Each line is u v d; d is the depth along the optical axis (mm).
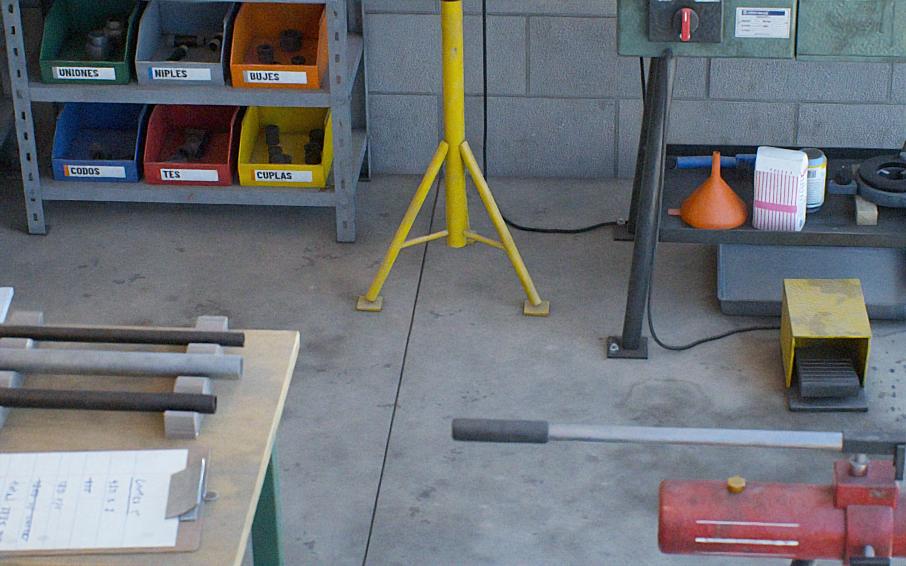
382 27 5418
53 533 2984
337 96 5140
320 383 4816
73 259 5272
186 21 5397
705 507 3154
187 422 3154
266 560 3515
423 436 4644
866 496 3126
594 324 4995
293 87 5164
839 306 4735
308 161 5369
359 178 5572
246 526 3003
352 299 5101
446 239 5097
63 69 5180
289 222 5402
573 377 4819
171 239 5343
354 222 5315
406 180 5568
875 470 3145
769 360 4861
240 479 3086
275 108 5486
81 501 3042
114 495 3053
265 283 5167
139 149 5322
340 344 4944
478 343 4938
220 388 3275
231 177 5303
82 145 5476
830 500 3149
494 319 5020
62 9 5350
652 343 4926
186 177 5290
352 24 5413
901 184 4881
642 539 4342
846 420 4667
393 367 4863
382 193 5515
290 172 5265
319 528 4388
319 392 4787
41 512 3023
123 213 5453
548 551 4315
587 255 5248
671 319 5007
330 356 4904
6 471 3103
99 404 3187
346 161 5216
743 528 3147
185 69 5162
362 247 5296
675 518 3154
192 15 5388
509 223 5369
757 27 4595
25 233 5379
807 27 4587
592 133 5506
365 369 4859
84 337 3343
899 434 3113
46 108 5592
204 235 5356
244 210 5455
